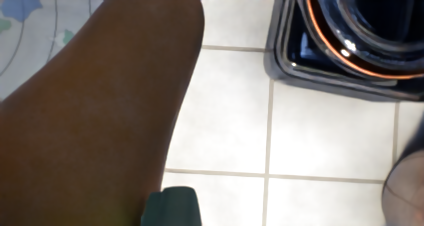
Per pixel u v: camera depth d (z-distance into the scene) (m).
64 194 0.105
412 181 0.330
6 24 0.273
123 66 0.125
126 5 0.134
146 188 0.122
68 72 0.123
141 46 0.128
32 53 0.273
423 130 0.392
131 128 0.120
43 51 0.273
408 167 0.346
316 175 0.394
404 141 0.392
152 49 0.129
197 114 0.395
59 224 0.103
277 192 0.395
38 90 0.121
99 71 0.123
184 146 0.396
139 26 0.131
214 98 0.395
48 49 0.273
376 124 0.393
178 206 0.105
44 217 0.102
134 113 0.122
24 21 0.273
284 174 0.394
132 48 0.128
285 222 0.395
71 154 0.110
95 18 0.136
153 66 0.128
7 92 0.274
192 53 0.140
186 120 0.396
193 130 0.396
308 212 0.394
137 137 0.121
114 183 0.113
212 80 0.395
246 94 0.394
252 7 0.393
